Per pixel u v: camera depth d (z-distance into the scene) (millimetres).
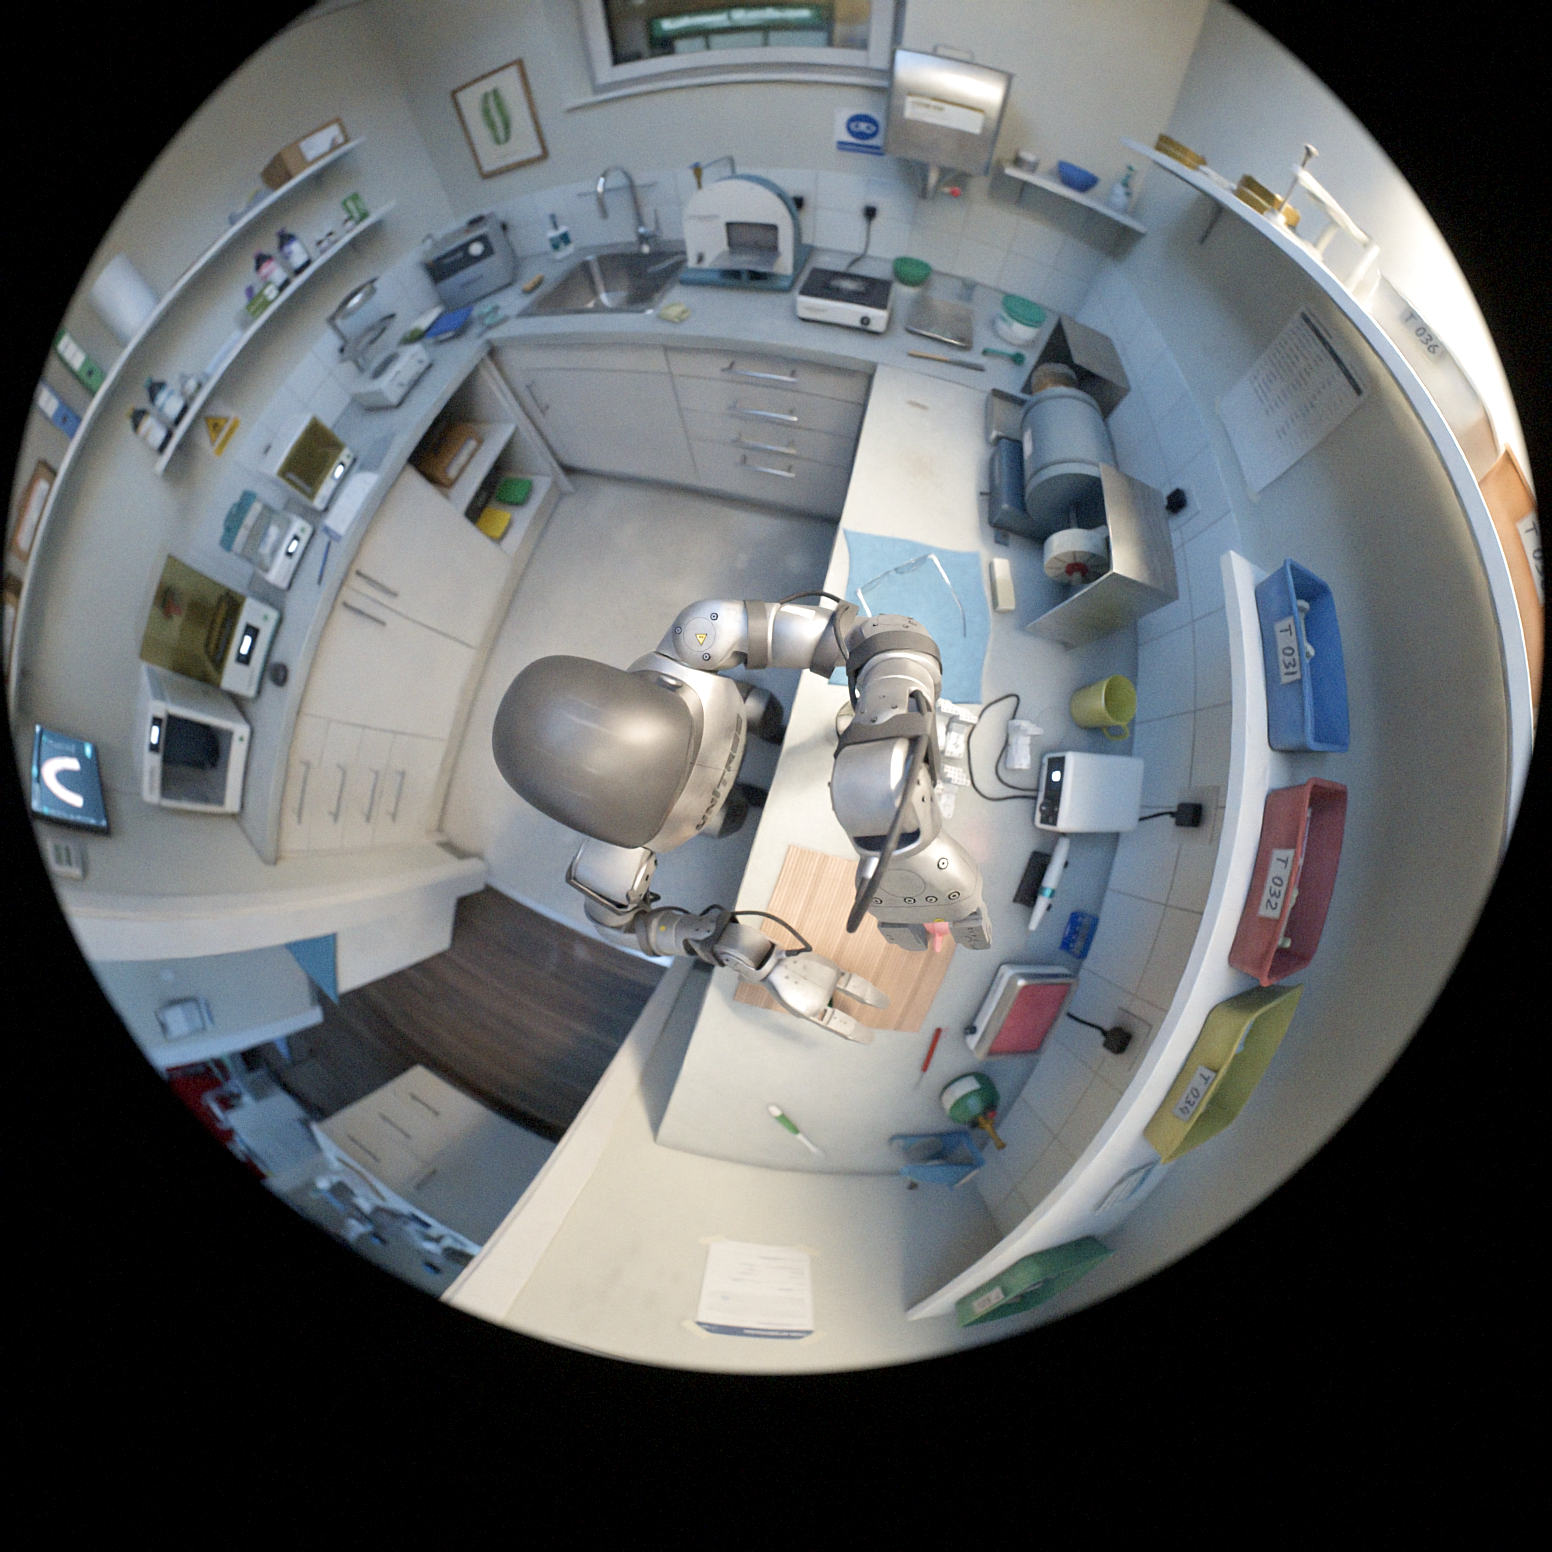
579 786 212
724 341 918
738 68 569
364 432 889
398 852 1027
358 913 644
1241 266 280
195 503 464
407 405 905
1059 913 499
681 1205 208
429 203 810
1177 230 417
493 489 1654
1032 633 656
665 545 1739
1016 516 665
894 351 882
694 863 1343
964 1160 304
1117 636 650
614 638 1613
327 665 772
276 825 537
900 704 273
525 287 1027
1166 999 258
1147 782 515
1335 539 219
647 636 1614
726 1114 389
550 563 1726
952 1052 423
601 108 625
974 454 777
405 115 404
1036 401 595
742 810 848
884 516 729
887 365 863
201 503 488
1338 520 212
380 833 971
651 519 1782
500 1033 1029
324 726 766
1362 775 133
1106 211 540
